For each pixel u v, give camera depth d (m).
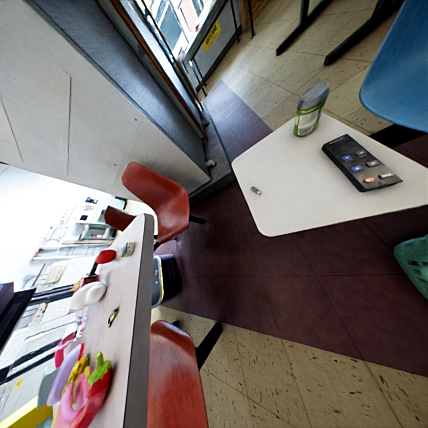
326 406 0.395
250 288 0.668
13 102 0.379
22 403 1.613
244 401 0.536
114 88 0.389
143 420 0.158
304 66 0.896
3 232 2.362
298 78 0.899
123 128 0.505
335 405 0.384
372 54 0.622
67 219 3.189
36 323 2.165
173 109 0.861
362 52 0.657
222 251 0.875
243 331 0.625
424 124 0.205
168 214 0.844
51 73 0.338
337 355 0.411
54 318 2.080
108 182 0.798
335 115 0.651
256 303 0.626
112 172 0.722
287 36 1.145
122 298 0.270
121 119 0.473
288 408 0.446
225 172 0.887
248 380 0.550
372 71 0.245
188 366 0.357
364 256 0.439
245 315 0.643
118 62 0.470
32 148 0.517
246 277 0.702
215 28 1.799
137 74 0.577
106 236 3.583
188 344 0.391
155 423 0.389
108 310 0.309
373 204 0.219
